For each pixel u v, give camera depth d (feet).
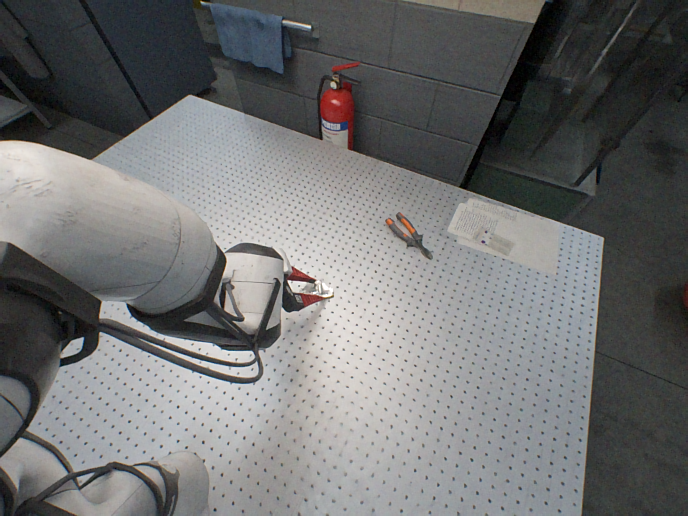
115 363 2.381
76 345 2.460
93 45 6.256
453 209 3.260
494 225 3.132
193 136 3.973
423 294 2.705
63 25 5.818
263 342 1.519
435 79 3.510
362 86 3.989
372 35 3.453
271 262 1.596
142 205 0.729
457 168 4.294
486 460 2.028
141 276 0.758
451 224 3.143
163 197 0.835
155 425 2.145
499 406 2.207
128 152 3.797
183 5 7.647
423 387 2.279
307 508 1.893
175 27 7.677
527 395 2.247
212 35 11.865
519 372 2.337
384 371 2.343
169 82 8.086
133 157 3.744
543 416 2.171
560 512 1.883
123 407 2.209
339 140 4.231
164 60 7.745
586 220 6.652
